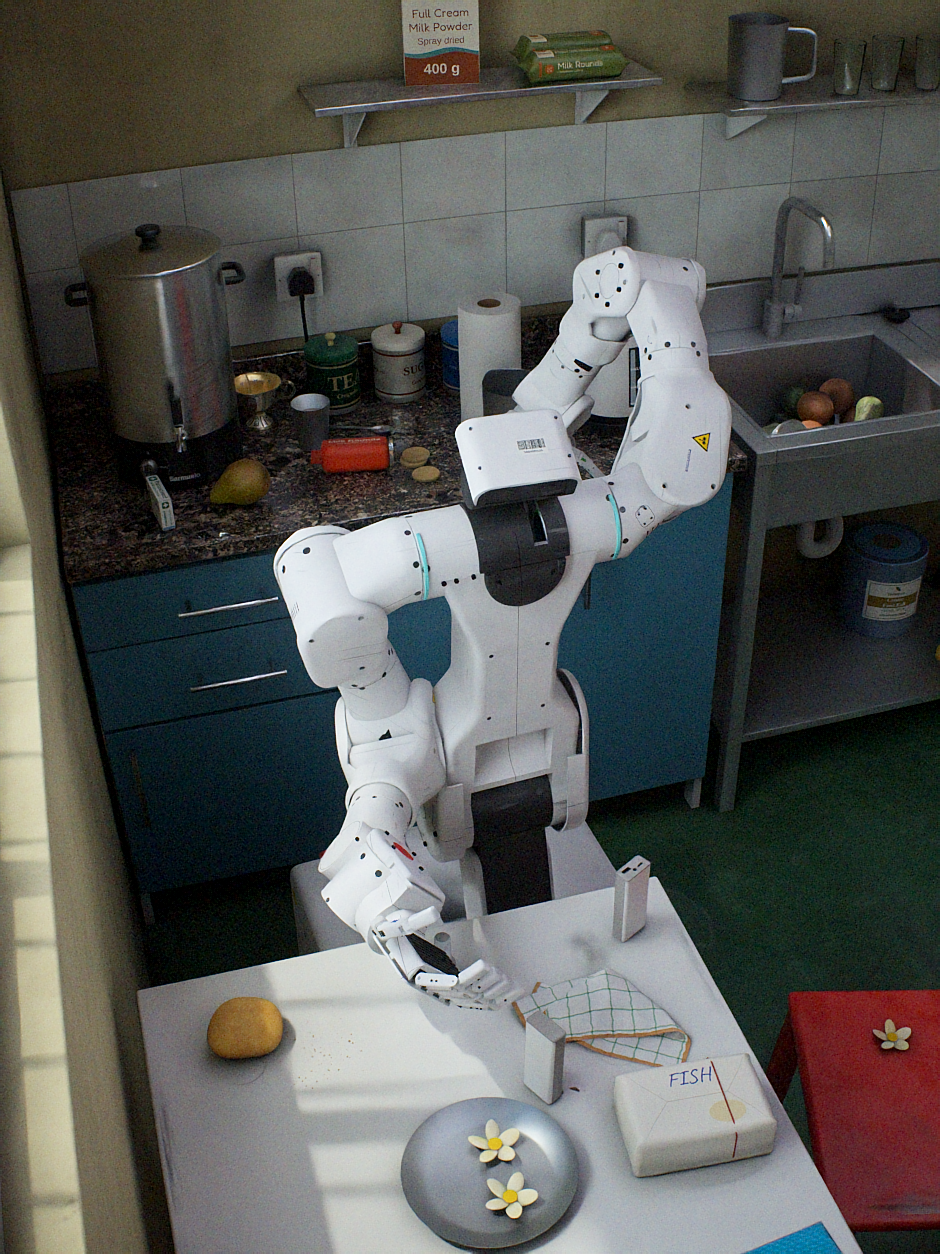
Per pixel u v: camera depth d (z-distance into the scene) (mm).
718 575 2674
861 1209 1752
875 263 2959
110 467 2509
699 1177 1477
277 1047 1634
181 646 2428
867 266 2964
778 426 2729
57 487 2658
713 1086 1506
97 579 2327
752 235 2843
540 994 1681
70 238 2467
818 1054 1960
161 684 2460
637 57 2575
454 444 2546
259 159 2486
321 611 1615
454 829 1909
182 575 2352
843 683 3056
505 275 2745
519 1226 1433
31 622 1639
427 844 2000
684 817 3015
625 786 2914
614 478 1720
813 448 2527
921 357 2831
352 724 1852
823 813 3012
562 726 1883
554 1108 1557
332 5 2374
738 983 2637
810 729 3244
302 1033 1651
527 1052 1549
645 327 1777
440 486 2422
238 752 2589
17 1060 1123
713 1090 1501
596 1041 1627
